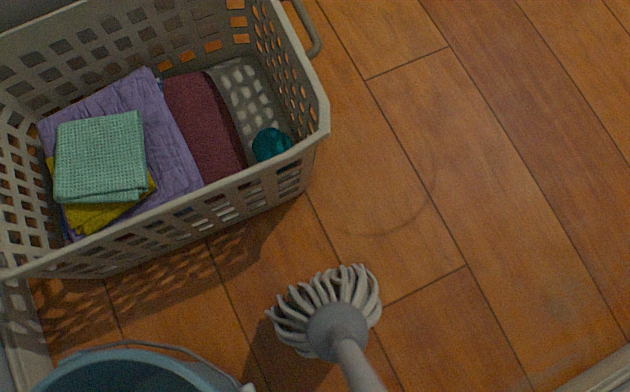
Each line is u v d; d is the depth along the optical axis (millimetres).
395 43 874
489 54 868
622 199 788
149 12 678
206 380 467
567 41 879
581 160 809
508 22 890
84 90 763
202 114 760
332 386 705
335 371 711
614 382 620
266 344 723
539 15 896
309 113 652
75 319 731
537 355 716
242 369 712
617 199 788
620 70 862
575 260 758
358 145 815
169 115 725
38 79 693
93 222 660
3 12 605
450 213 781
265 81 846
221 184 534
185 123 742
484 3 903
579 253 761
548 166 805
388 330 729
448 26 886
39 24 606
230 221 747
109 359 465
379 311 577
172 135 716
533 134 822
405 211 782
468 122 828
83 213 661
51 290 744
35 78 688
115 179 654
